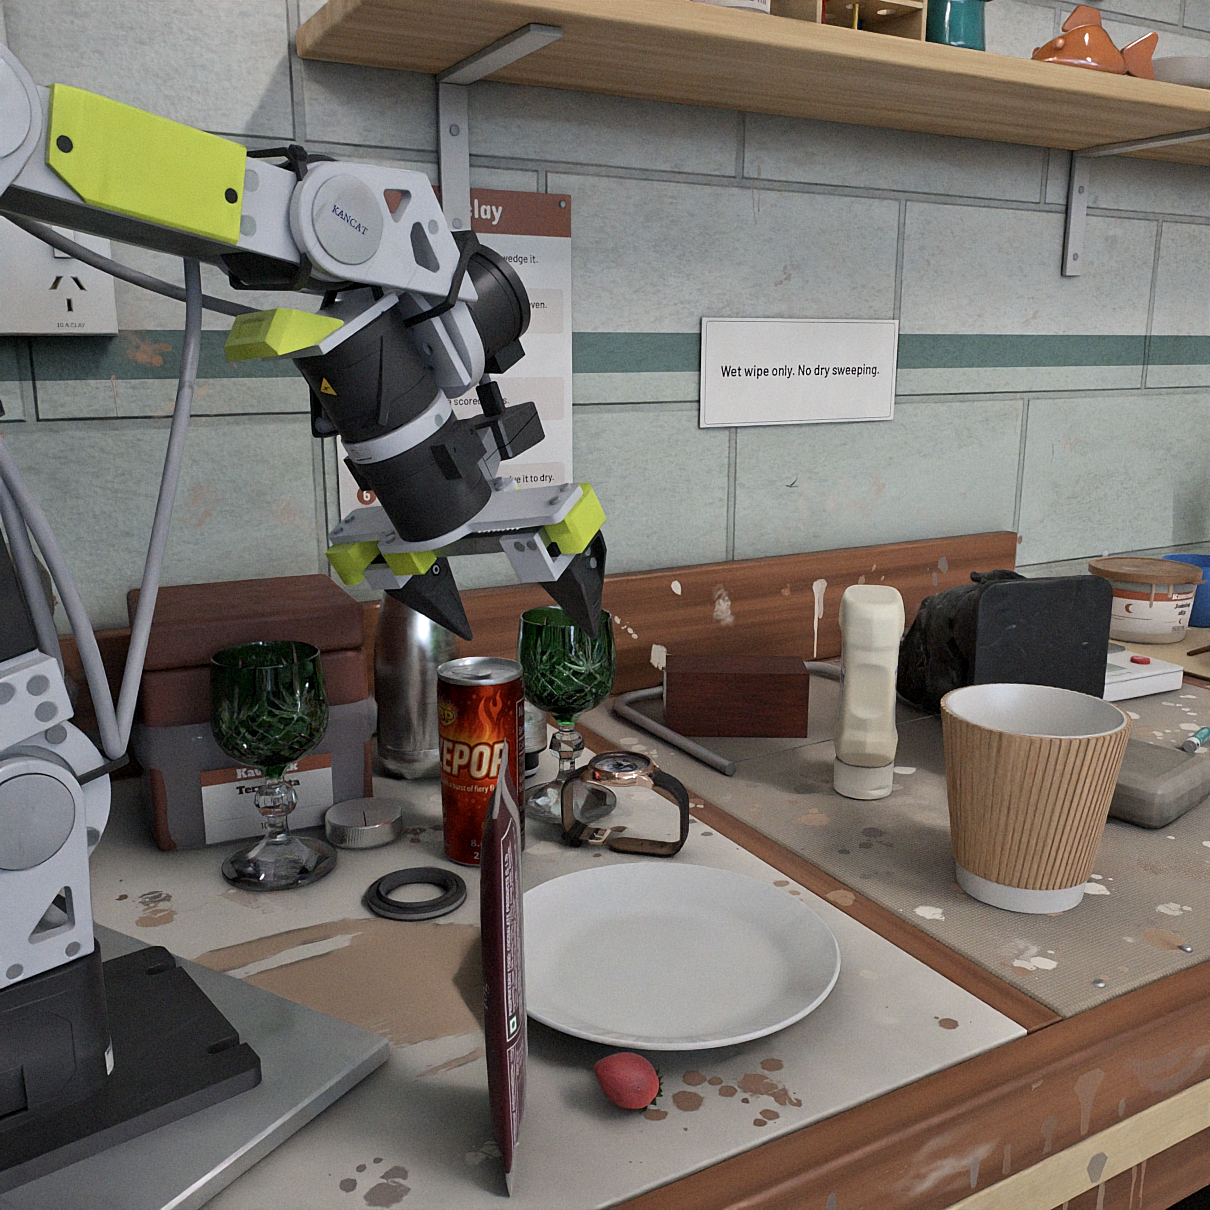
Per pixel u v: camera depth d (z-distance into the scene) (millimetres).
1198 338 1398
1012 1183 513
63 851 438
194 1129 451
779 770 864
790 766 873
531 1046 525
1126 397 1354
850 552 1161
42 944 438
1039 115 1039
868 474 1181
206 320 838
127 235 471
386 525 617
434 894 670
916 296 1165
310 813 753
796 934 598
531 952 589
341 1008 554
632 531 1054
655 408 1040
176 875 694
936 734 944
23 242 743
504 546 568
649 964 586
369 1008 554
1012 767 619
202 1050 487
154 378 829
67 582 424
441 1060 515
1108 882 685
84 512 823
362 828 723
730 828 763
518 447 629
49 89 403
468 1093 492
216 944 614
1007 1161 507
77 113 408
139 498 840
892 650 768
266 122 832
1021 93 948
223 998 542
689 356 1047
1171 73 1090
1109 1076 534
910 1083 503
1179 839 744
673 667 940
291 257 484
